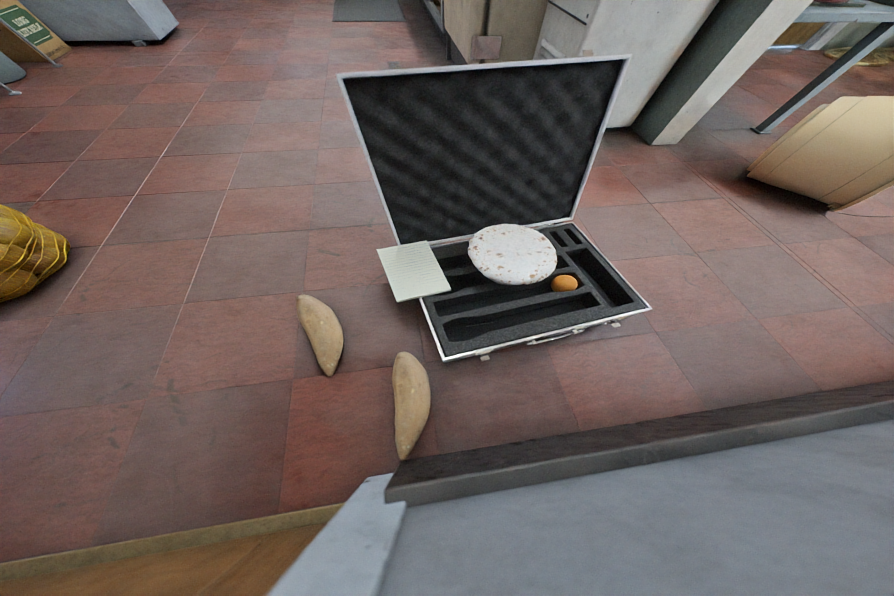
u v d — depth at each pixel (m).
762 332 0.489
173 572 0.258
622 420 0.402
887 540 0.141
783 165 0.640
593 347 0.464
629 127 0.896
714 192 0.714
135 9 1.080
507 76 0.332
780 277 0.561
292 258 0.554
